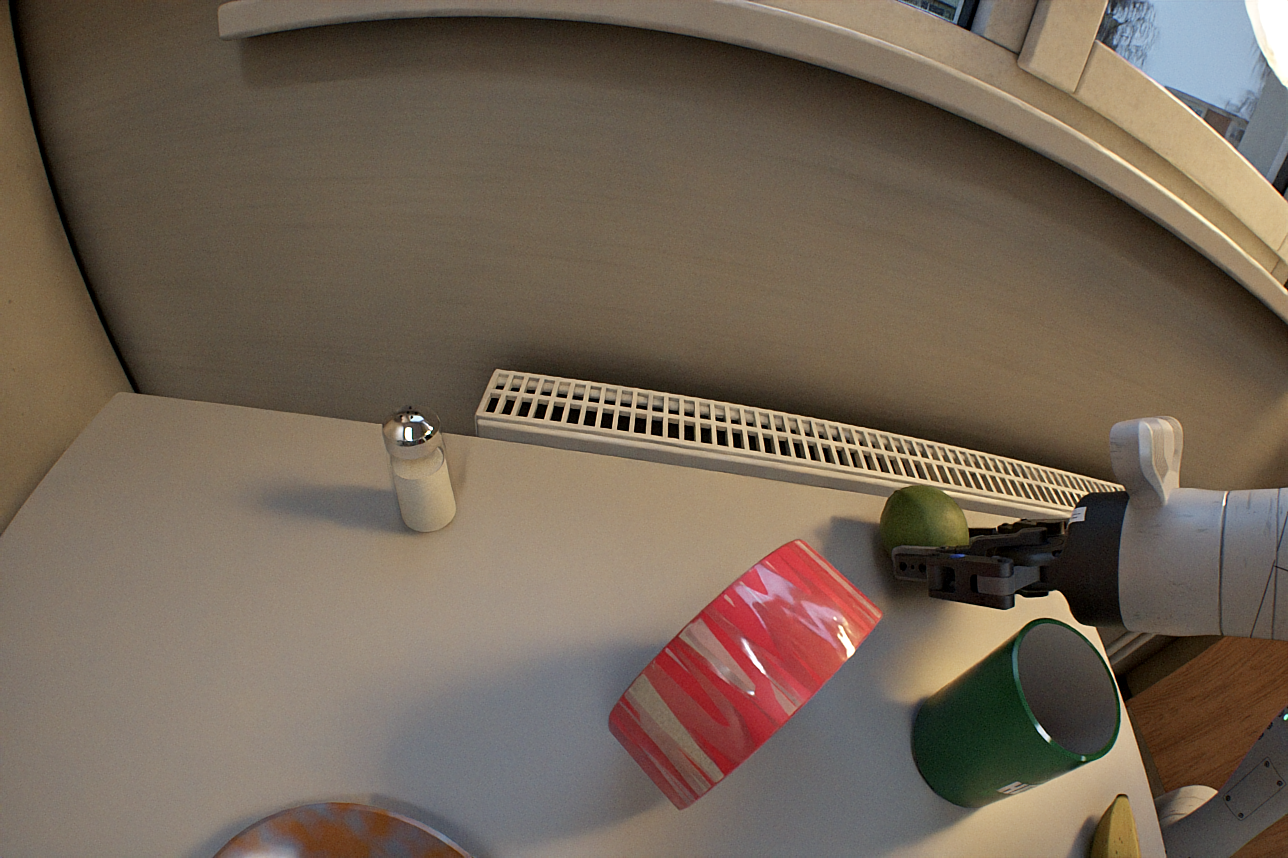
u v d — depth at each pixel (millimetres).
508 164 358
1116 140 337
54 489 281
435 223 394
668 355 482
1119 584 190
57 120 265
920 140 317
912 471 457
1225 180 306
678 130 335
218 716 219
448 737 243
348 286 436
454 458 372
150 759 191
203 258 404
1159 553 172
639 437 430
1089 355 426
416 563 309
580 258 416
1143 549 180
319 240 401
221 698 226
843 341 455
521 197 378
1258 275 283
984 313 415
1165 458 182
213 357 495
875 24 321
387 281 433
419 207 383
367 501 334
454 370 505
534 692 268
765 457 437
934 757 245
